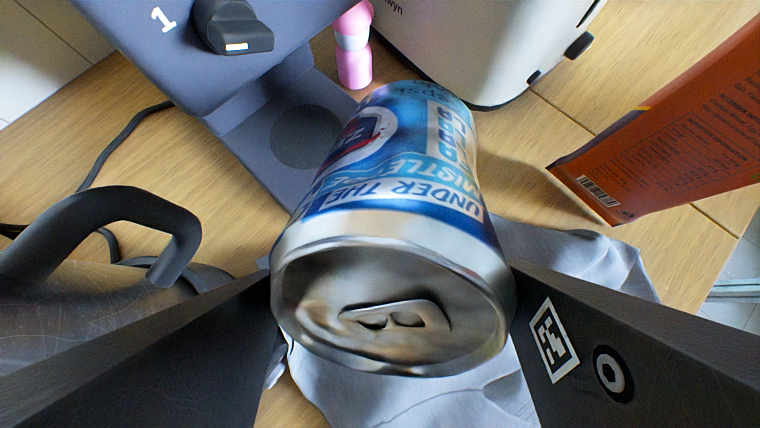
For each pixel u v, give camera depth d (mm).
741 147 131
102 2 80
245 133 260
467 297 66
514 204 255
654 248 242
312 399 207
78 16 270
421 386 198
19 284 92
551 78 294
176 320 53
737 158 135
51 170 270
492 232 68
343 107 267
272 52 135
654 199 184
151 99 292
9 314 83
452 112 113
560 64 299
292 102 269
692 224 248
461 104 133
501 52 209
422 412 200
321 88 274
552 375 61
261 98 255
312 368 213
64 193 263
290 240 67
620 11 320
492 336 76
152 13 91
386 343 87
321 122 262
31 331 87
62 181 266
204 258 244
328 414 206
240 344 68
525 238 231
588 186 222
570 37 234
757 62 110
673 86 141
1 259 90
